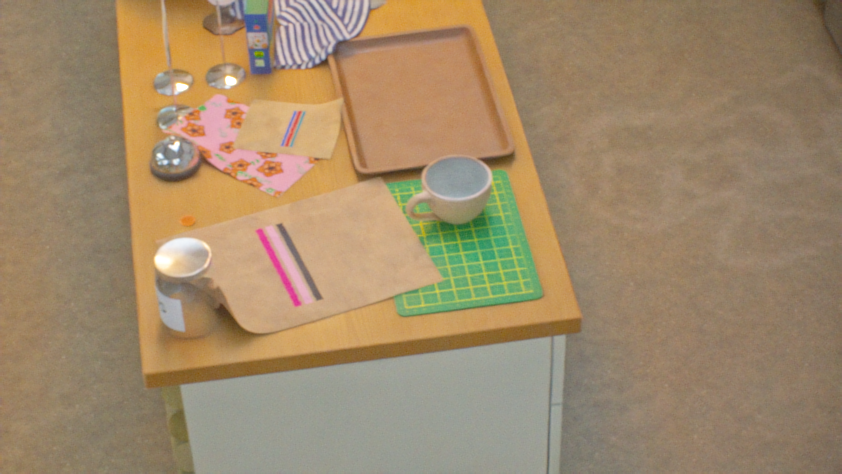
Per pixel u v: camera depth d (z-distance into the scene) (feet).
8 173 14.953
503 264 9.562
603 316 13.476
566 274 9.499
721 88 15.302
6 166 15.018
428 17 11.133
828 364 13.008
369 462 9.896
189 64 10.915
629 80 15.429
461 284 9.472
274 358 9.187
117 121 15.359
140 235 9.866
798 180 14.435
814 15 15.986
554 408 9.805
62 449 12.797
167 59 10.127
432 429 9.786
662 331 13.336
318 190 10.055
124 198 14.661
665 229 14.106
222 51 10.684
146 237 9.852
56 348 13.506
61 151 15.118
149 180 10.183
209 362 9.175
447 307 9.359
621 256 13.917
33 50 16.134
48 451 12.788
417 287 9.464
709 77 15.414
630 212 14.262
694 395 12.873
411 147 10.255
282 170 10.182
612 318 13.456
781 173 14.504
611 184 14.504
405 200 9.951
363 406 9.597
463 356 9.447
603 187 14.484
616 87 15.369
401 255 9.641
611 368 13.102
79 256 14.203
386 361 9.397
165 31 10.128
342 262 9.638
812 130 14.865
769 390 12.865
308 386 9.445
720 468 12.382
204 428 9.554
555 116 15.133
